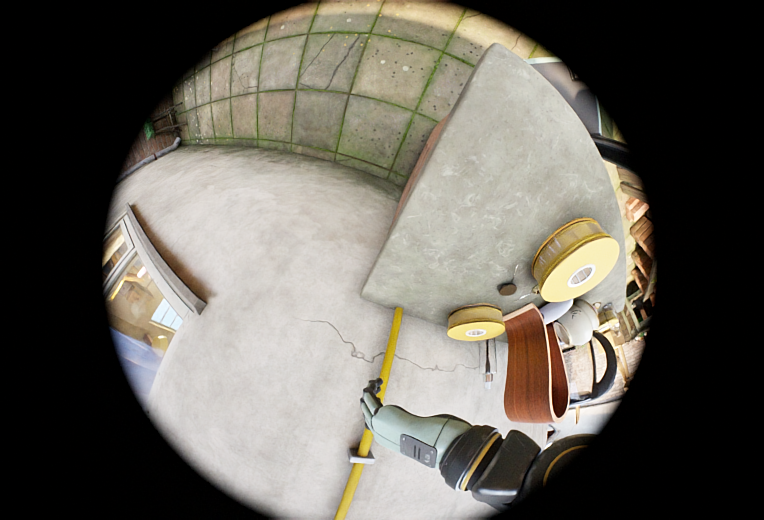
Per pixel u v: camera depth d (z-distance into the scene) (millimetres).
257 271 310
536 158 73
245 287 277
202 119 455
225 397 134
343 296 356
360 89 476
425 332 366
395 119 592
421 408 243
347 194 638
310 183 612
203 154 559
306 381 221
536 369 151
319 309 318
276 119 621
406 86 432
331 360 263
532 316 218
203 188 382
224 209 370
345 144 757
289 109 571
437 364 320
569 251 90
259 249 345
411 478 125
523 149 74
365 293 340
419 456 68
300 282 338
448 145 100
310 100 532
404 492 97
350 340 300
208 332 185
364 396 155
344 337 300
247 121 600
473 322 245
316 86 459
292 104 545
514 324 258
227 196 407
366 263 438
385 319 355
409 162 776
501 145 81
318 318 305
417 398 257
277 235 391
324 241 436
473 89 55
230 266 285
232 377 164
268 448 109
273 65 290
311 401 201
